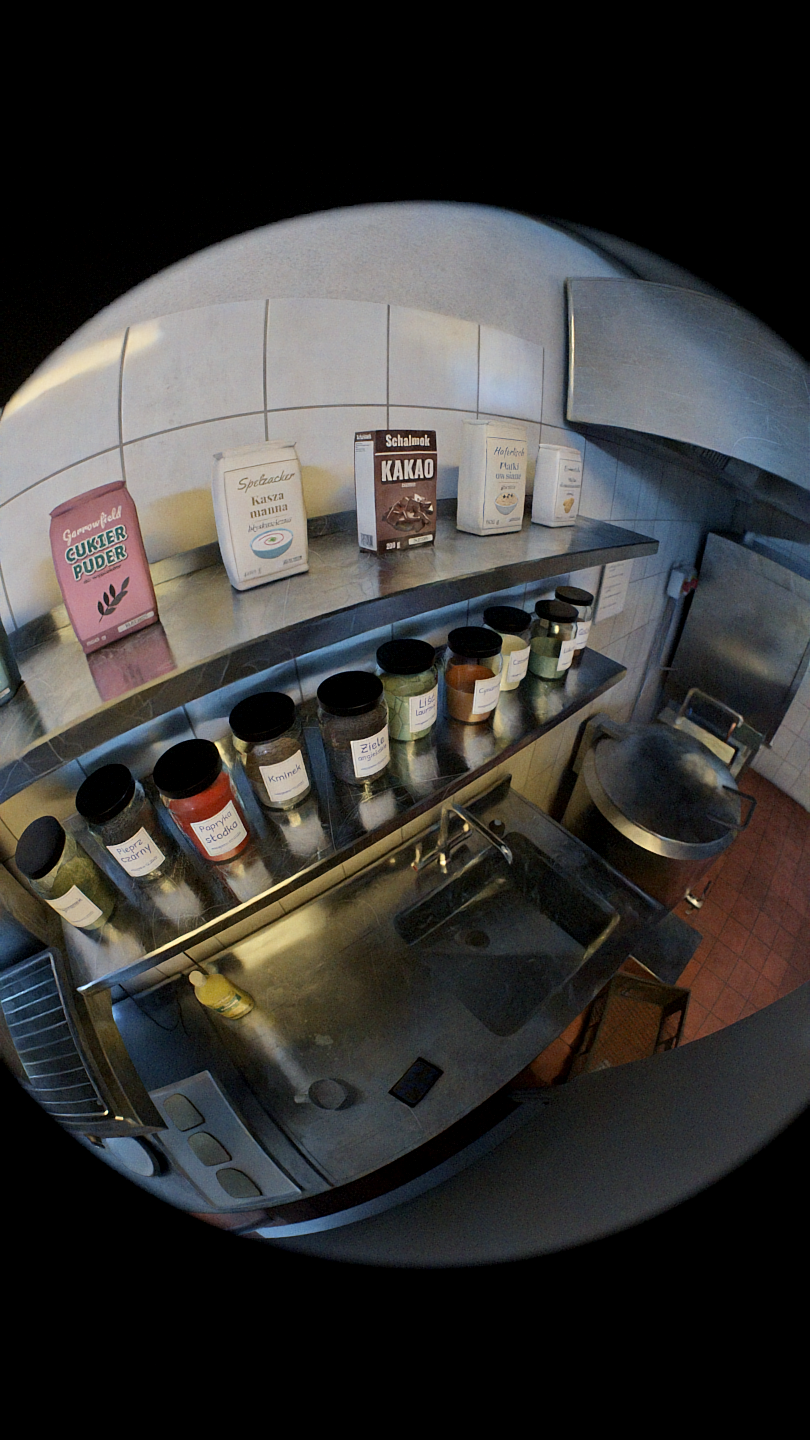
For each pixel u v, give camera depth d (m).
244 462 0.296
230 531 0.327
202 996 0.662
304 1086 0.670
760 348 0.228
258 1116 0.586
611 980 1.429
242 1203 0.333
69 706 0.227
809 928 1.552
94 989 0.314
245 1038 0.748
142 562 0.286
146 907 0.407
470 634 0.638
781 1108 0.083
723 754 1.540
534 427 0.690
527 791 1.657
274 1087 0.657
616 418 0.599
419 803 0.561
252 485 0.311
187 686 0.268
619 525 1.099
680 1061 0.348
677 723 1.705
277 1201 0.377
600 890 1.093
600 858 1.176
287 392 0.399
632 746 1.464
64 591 0.241
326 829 0.522
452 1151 1.017
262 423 0.409
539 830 1.272
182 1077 0.620
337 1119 0.612
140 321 0.179
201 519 0.438
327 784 0.583
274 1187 0.416
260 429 0.413
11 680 0.235
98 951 0.345
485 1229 0.186
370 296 0.343
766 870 1.961
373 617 0.350
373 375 0.450
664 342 0.398
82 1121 0.169
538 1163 0.352
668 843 1.177
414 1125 0.612
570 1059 1.328
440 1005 0.857
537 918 1.333
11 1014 0.267
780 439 0.354
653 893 1.302
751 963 1.511
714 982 1.488
